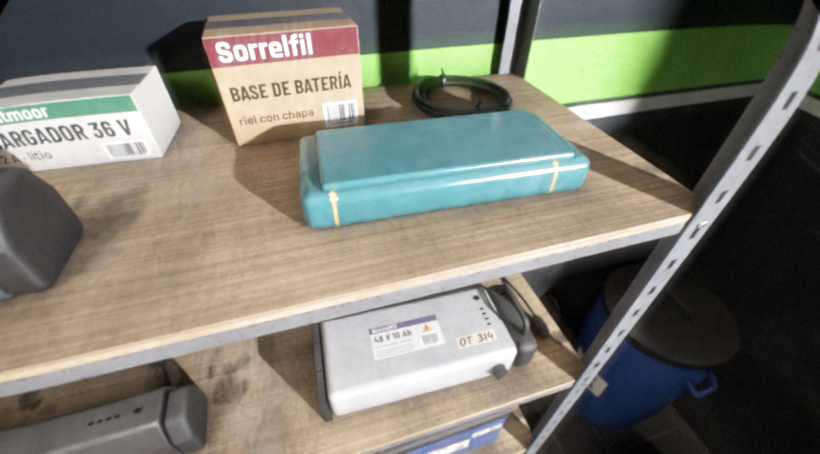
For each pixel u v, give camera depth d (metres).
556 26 0.670
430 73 0.658
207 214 0.366
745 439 1.206
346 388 0.543
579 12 0.665
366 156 0.358
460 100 0.581
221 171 0.425
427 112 0.535
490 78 0.656
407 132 0.396
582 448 1.358
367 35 0.586
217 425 0.572
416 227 0.353
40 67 0.487
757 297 1.092
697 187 0.395
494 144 0.377
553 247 0.337
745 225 1.086
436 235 0.344
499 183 0.357
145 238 0.339
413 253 0.327
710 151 1.062
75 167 0.430
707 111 0.943
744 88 0.927
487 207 0.376
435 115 0.523
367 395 0.551
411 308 0.651
